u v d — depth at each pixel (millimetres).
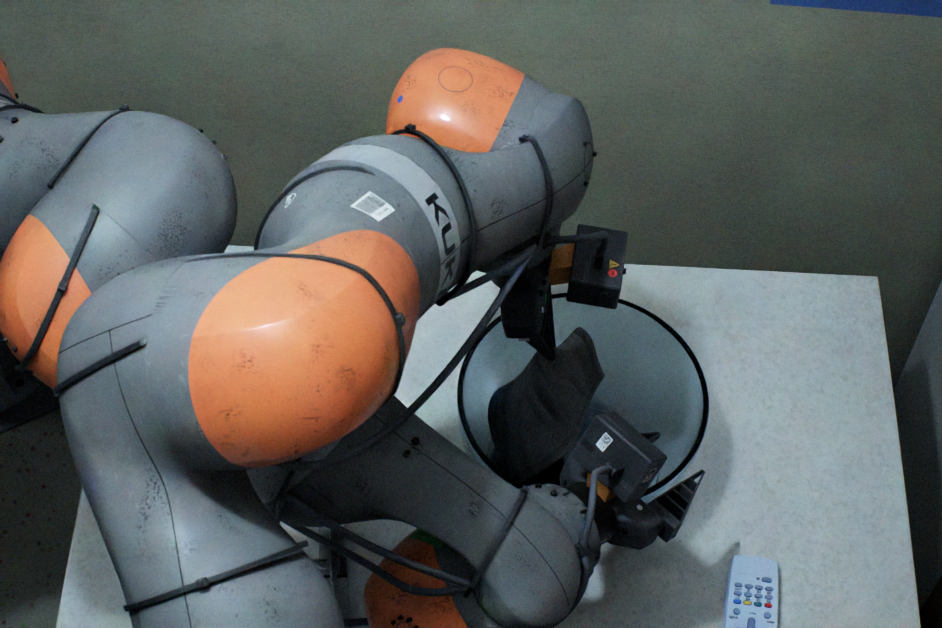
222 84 1955
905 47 1827
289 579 969
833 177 2022
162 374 930
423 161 1135
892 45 1826
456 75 1255
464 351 1229
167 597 950
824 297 1844
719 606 1608
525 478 1635
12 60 1938
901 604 1608
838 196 2052
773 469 1705
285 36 1881
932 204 2051
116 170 1161
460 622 1223
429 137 1157
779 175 2027
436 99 1246
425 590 1211
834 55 1847
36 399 1716
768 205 2076
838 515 1672
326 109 1981
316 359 915
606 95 1930
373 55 1899
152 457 962
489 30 1854
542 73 1906
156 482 968
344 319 930
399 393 1759
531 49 1875
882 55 1840
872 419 1744
